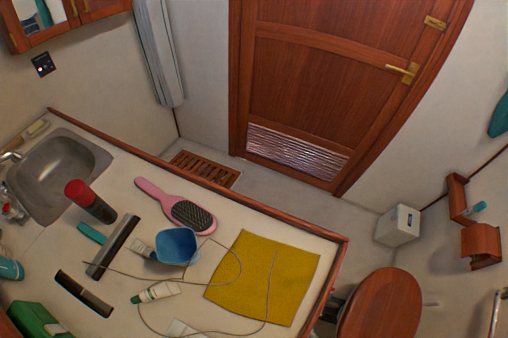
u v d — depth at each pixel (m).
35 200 0.493
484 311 0.303
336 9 0.575
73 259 0.360
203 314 0.314
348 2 0.532
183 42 0.995
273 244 0.399
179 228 0.326
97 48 0.766
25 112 0.616
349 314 0.555
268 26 0.752
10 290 0.282
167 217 0.438
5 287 0.283
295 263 0.373
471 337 0.277
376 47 0.616
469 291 0.426
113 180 0.496
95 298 0.312
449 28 0.387
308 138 1.156
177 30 0.942
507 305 0.230
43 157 0.606
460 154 0.693
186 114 1.495
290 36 0.749
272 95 1.052
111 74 0.919
